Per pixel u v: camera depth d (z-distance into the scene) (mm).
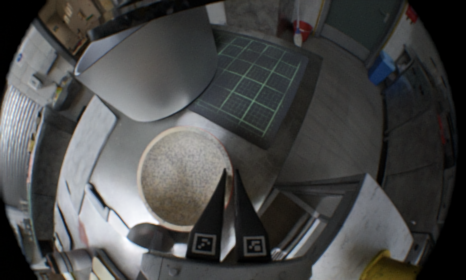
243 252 85
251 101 274
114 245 221
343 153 1026
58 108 696
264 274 65
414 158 397
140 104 217
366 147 996
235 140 259
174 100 247
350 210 168
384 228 131
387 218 136
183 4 103
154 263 66
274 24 1139
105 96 178
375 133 1011
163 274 60
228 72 303
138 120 283
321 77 1269
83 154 295
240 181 162
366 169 941
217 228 103
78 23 1832
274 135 250
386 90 961
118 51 111
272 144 249
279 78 284
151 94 205
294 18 1406
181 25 141
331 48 1403
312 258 169
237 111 271
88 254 210
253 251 85
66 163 304
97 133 304
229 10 1206
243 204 130
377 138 992
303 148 1093
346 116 1113
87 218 247
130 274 195
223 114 273
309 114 1167
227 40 342
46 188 606
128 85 167
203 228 102
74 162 295
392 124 802
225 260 913
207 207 124
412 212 256
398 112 705
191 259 84
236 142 258
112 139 300
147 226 178
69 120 1030
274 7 929
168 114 274
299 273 62
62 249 204
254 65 301
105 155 291
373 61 1050
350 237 151
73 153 307
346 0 647
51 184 691
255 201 226
